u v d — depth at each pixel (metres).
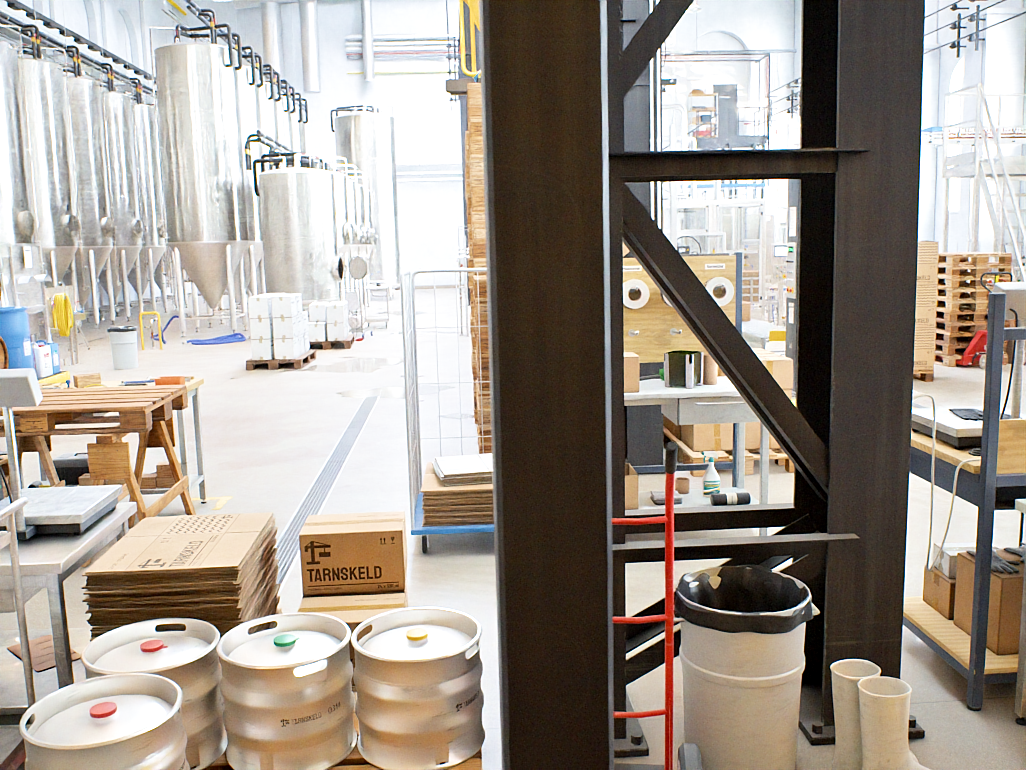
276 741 2.752
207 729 2.845
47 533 3.365
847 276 2.990
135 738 2.357
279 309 13.387
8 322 11.400
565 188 1.213
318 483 6.912
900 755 2.714
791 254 9.875
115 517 3.606
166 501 5.476
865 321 3.016
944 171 14.074
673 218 10.816
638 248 3.241
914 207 2.970
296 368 13.500
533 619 1.298
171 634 3.096
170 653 2.887
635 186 6.666
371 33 35.139
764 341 10.573
